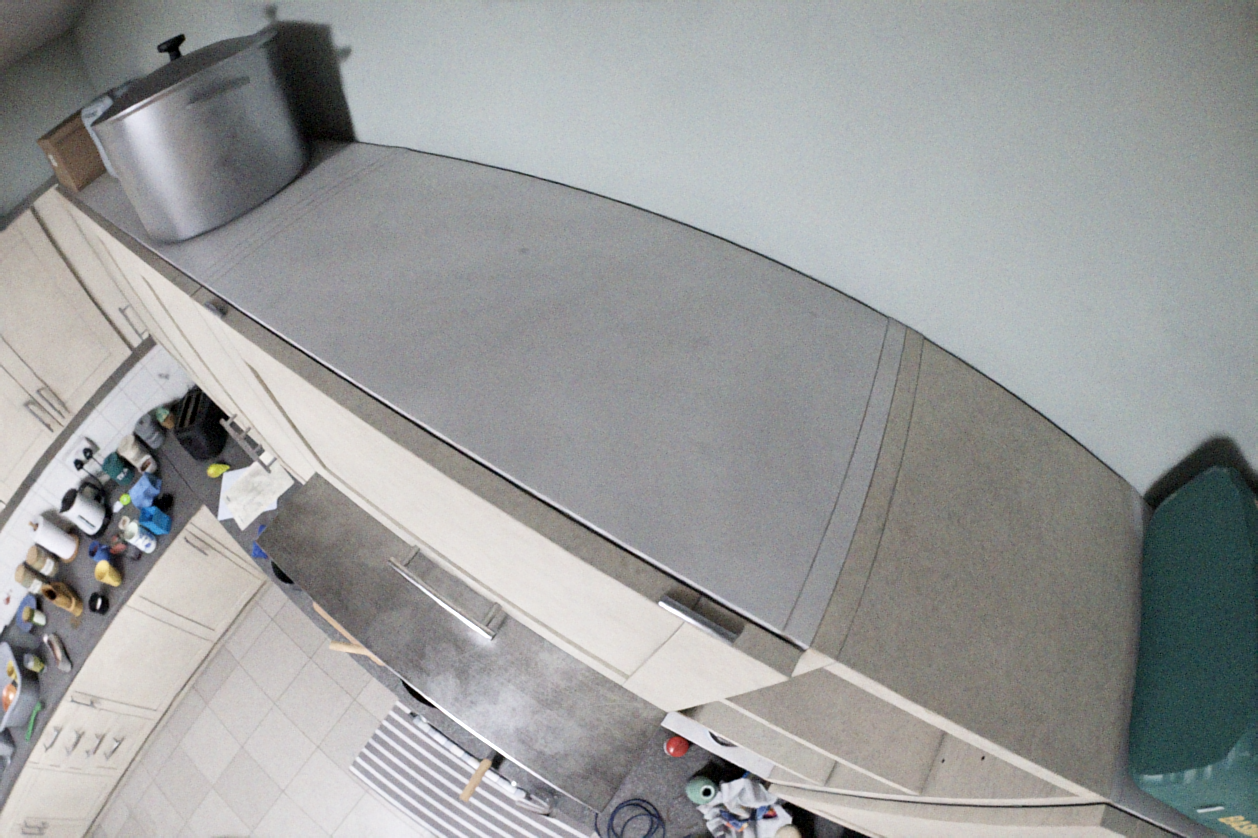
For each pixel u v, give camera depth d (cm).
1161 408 21.3
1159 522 21.4
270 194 48.3
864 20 20.0
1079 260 21.2
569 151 42.9
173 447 181.2
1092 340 23.9
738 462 29.0
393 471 36.6
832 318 35.9
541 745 51.5
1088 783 15.5
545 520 27.5
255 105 39.5
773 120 30.1
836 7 20.4
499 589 52.2
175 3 45.1
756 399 31.5
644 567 26.0
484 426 30.5
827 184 31.6
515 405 31.3
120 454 174.4
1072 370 26.8
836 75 24.5
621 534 26.7
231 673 213.9
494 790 191.4
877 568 25.1
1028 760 17.7
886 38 20.1
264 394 49.9
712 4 24.9
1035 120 17.3
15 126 68.8
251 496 168.5
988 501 27.1
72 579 145.7
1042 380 29.6
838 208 32.6
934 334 34.7
